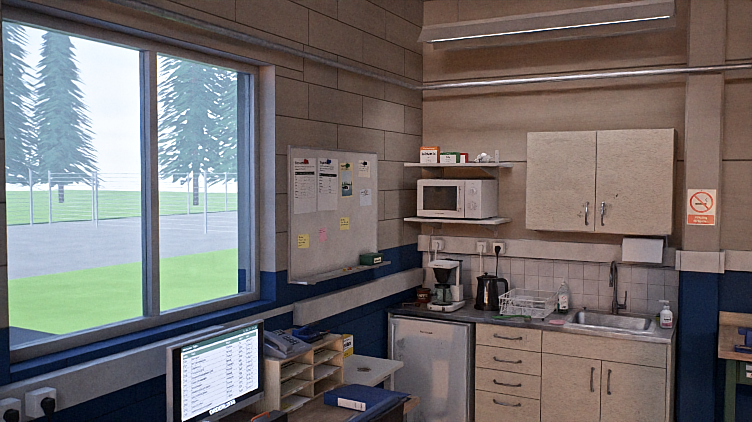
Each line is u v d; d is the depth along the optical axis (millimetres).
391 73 4392
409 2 4611
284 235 3363
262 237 3339
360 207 4040
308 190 3526
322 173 3645
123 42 2554
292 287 3439
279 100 3295
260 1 3140
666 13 3476
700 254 3800
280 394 2798
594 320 4200
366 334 4178
